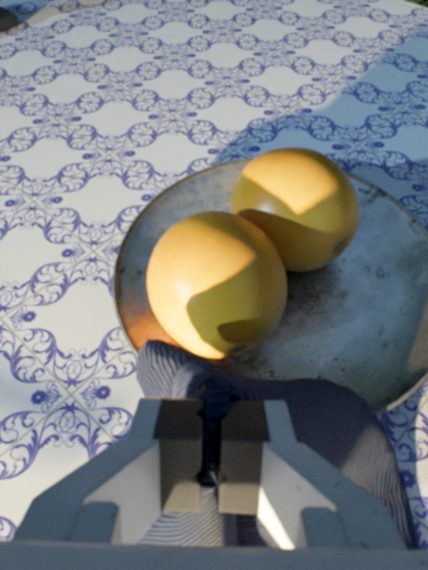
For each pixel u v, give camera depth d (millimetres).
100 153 324
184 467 85
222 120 345
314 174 205
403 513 181
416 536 178
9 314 244
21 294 252
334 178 208
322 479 72
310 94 364
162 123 344
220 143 328
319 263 221
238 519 143
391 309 231
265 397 106
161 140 332
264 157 221
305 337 227
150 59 400
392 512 181
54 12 460
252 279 177
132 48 413
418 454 198
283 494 79
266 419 91
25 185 305
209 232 182
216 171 282
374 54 400
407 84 371
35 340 235
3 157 323
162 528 102
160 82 378
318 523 63
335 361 216
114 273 232
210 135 334
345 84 372
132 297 230
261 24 436
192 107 356
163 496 87
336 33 424
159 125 342
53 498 66
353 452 167
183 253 180
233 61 396
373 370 209
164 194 269
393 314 229
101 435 205
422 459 197
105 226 282
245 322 179
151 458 81
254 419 90
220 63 394
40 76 387
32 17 454
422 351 209
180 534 104
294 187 203
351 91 366
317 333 229
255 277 178
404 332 220
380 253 253
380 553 51
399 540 60
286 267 226
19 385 220
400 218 258
